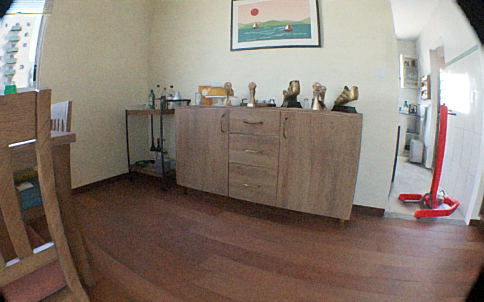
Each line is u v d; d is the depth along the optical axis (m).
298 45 1.863
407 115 4.345
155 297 0.980
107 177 2.483
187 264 1.272
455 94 1.932
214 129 1.948
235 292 1.059
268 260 1.326
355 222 1.725
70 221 0.872
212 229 1.685
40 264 0.365
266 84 2.103
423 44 3.169
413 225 1.550
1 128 0.264
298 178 1.682
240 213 1.950
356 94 1.531
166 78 2.654
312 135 1.579
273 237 1.582
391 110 1.617
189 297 1.008
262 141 1.766
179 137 2.144
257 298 1.015
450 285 0.782
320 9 1.710
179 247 1.439
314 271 1.197
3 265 0.270
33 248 0.500
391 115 1.624
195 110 2.006
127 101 2.594
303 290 1.052
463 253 1.002
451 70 1.966
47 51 1.588
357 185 1.867
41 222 1.470
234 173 1.932
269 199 1.823
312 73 1.884
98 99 2.249
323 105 1.678
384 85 1.605
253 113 1.759
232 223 1.782
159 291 1.027
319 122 1.539
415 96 4.184
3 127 0.268
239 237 1.586
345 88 1.636
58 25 1.599
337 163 1.527
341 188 1.540
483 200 1.189
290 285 1.099
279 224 1.763
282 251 1.414
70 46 1.801
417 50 3.738
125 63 2.460
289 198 1.742
